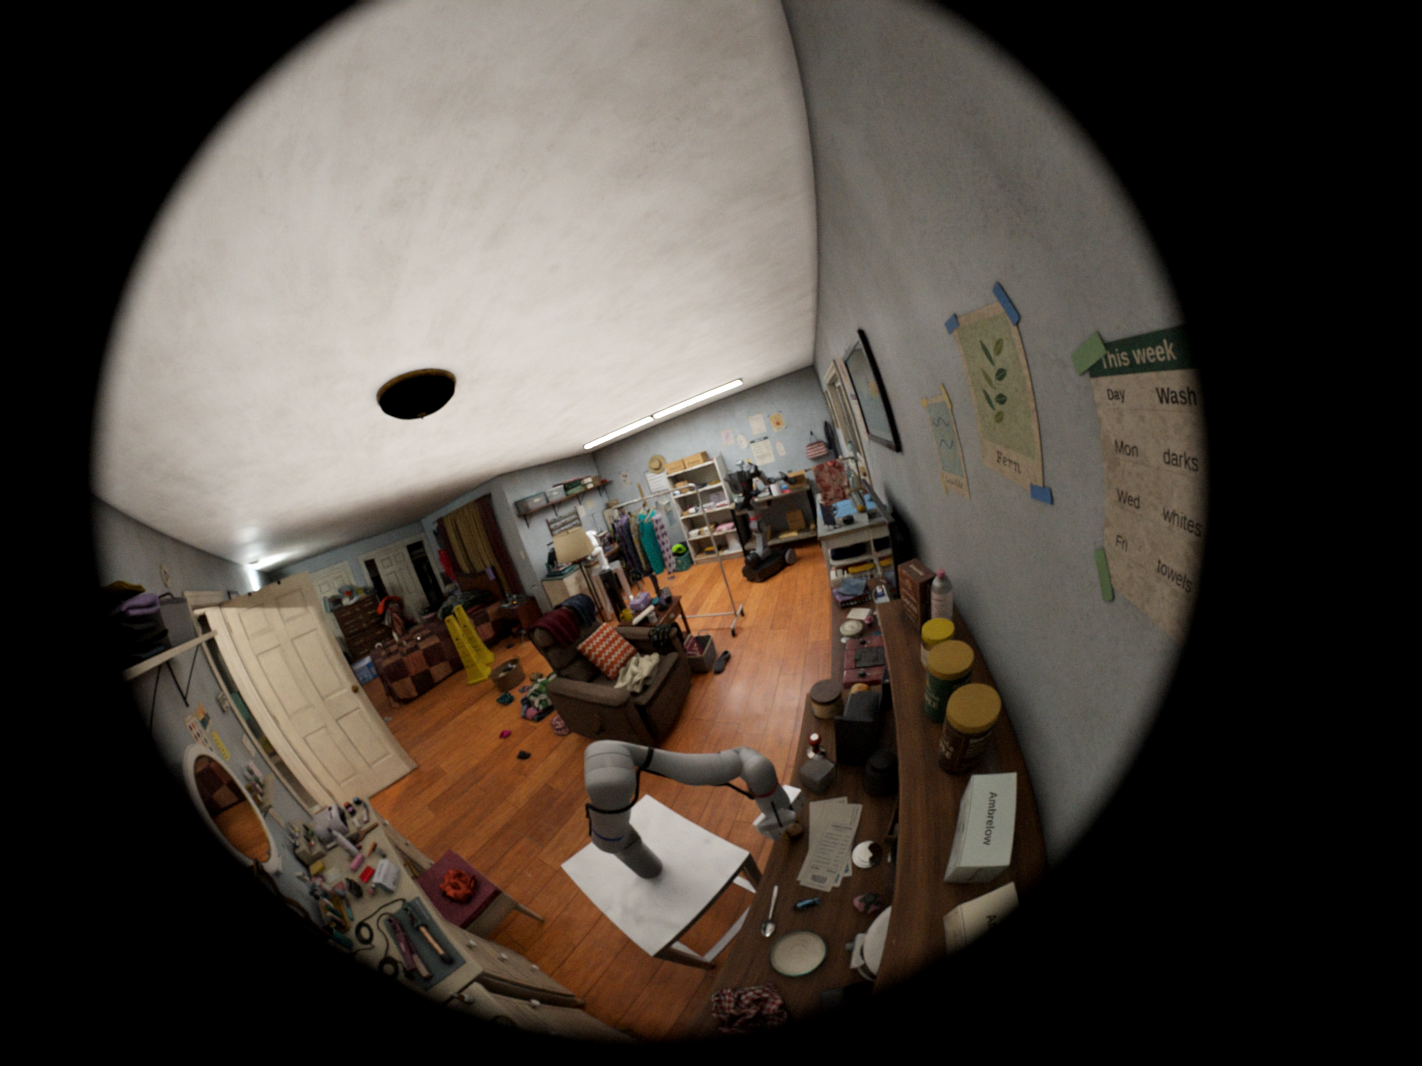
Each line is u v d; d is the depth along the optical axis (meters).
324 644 1.594
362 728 1.563
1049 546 0.197
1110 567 0.089
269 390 0.490
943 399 0.459
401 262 0.454
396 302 0.556
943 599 0.487
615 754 0.445
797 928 0.206
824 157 0.416
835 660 1.331
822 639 2.303
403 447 1.540
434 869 0.586
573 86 0.243
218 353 0.263
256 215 0.139
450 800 1.422
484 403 1.502
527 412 1.983
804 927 0.202
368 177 0.237
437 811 1.293
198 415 0.310
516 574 4.695
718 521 5.297
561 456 5.120
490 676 3.040
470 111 0.225
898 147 0.199
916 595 0.564
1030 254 0.114
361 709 1.632
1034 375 0.180
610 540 5.520
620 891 0.474
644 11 0.128
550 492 5.112
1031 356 0.175
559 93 0.249
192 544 0.694
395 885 0.329
